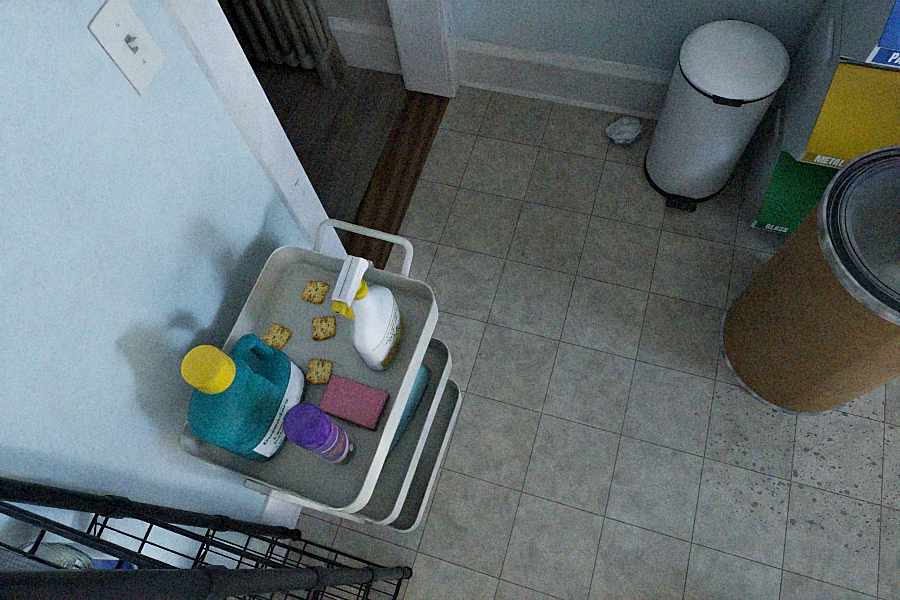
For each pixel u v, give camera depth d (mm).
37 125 669
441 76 2140
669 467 1646
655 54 1906
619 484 1639
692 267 1880
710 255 1891
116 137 781
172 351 1003
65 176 720
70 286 767
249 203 1120
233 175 1050
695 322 1807
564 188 2033
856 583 1497
